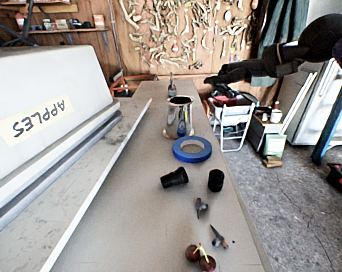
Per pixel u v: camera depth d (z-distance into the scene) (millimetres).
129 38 2206
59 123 411
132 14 2032
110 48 2266
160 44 2244
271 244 1288
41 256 259
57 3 1880
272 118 2021
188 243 319
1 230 294
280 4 1661
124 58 2333
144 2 2009
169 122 600
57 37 2197
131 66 2388
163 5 2025
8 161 313
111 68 2401
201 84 2526
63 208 328
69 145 418
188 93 1047
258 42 2218
